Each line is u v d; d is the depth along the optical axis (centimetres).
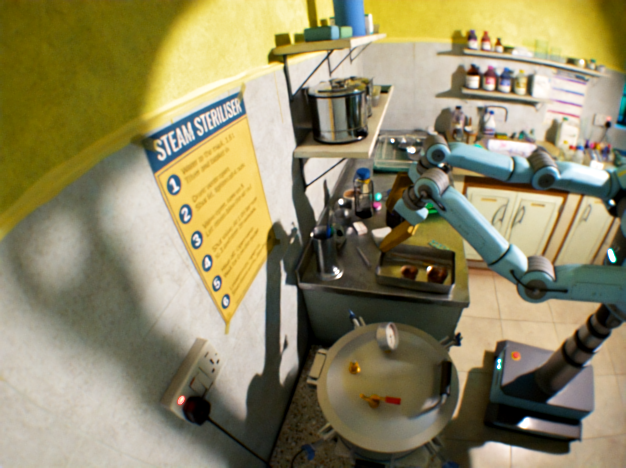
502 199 167.5
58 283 25.5
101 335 31.4
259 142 68.2
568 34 129.0
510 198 165.0
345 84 81.4
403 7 155.3
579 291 55.1
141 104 35.3
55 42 20.1
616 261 66.4
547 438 108.5
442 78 178.5
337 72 127.4
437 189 66.6
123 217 34.5
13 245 19.9
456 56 166.0
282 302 91.3
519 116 177.3
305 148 88.4
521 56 140.9
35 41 17.7
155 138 37.8
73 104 25.2
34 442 19.1
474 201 174.4
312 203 111.4
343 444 83.0
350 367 66.3
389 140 192.4
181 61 40.8
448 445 120.2
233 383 64.9
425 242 110.8
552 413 107.5
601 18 110.7
